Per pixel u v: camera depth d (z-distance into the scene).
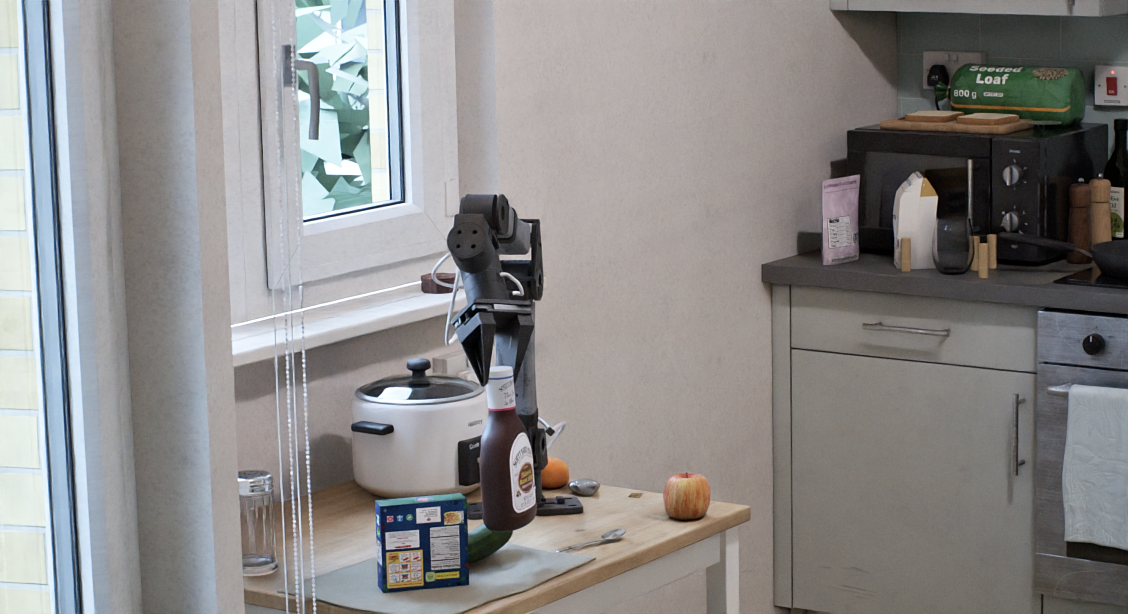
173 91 3.222
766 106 5.719
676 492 4.280
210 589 3.323
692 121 5.484
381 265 4.842
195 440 3.294
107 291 3.189
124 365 3.240
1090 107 5.913
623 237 5.312
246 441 4.444
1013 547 5.546
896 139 5.759
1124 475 5.247
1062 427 5.393
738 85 5.619
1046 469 5.428
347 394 4.650
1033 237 5.493
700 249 5.549
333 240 4.697
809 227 5.910
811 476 5.806
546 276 5.108
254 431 4.459
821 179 5.936
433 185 4.916
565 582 3.963
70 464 3.175
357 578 3.993
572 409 5.215
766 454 5.837
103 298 3.179
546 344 5.126
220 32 4.443
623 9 5.247
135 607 3.286
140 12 3.217
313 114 4.528
